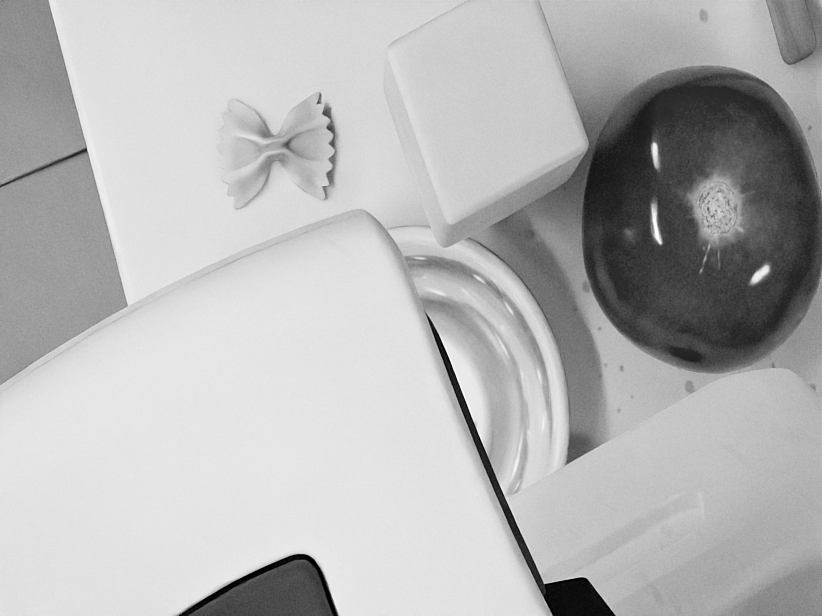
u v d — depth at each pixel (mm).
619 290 699
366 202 748
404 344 268
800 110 752
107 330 271
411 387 268
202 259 746
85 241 1488
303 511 265
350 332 268
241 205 746
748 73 711
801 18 745
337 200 748
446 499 267
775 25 745
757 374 397
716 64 752
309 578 263
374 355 268
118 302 1486
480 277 729
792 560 336
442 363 270
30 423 266
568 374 746
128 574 263
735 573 336
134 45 750
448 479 267
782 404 380
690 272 688
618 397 745
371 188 748
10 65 1494
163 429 265
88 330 276
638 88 710
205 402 266
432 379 268
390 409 267
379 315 268
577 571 367
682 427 391
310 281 269
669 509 368
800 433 366
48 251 1487
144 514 264
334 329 268
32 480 264
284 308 268
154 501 264
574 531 374
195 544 264
